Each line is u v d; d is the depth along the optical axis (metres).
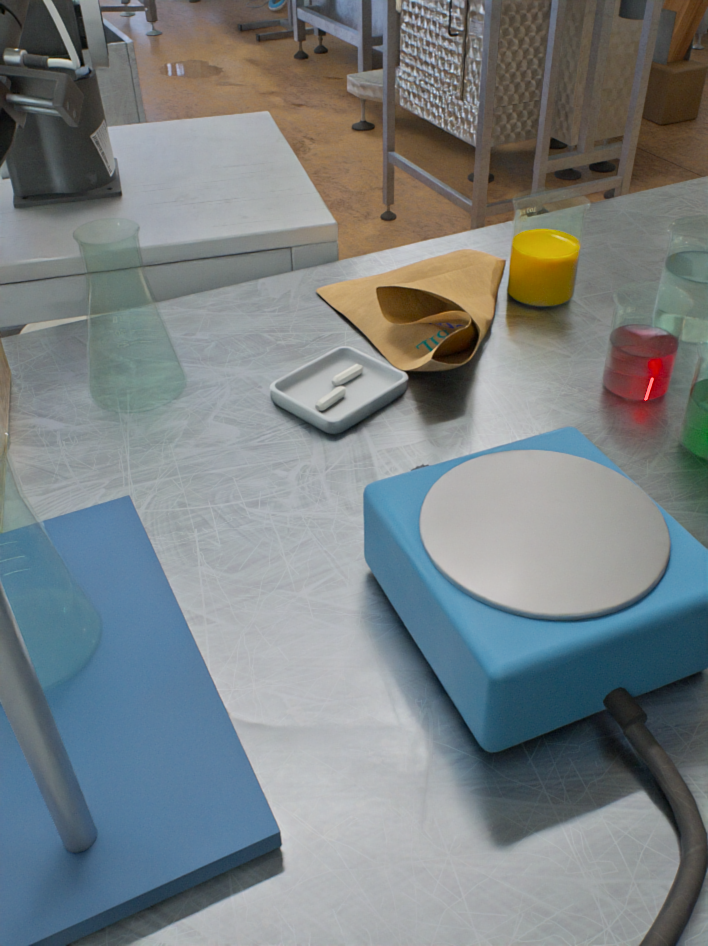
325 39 5.050
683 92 3.668
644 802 0.333
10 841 0.312
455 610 0.339
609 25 2.704
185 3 5.924
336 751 0.353
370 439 0.516
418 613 0.372
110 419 0.538
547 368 0.573
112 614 0.396
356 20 4.296
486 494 0.387
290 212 0.718
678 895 0.297
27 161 0.732
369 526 0.405
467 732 0.358
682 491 0.474
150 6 5.128
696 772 0.342
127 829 0.315
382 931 0.298
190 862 0.305
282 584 0.426
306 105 4.065
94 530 0.440
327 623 0.406
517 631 0.329
